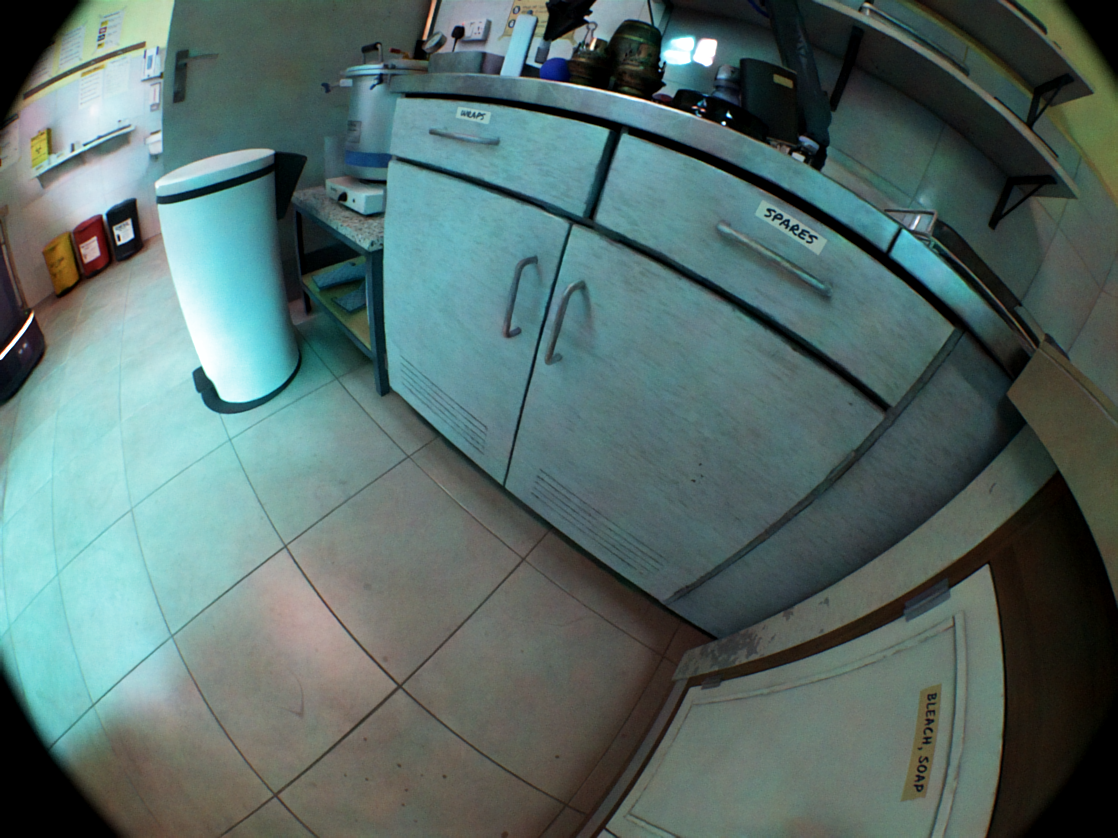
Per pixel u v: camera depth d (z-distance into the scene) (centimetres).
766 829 13.9
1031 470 14.0
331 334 113.1
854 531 38.9
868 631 26.5
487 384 65.4
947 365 24.5
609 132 33.1
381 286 78.2
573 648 65.3
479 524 81.5
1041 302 32.6
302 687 41.2
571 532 73.2
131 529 39.6
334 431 86.5
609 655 65.6
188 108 38.1
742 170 30.2
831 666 27.8
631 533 62.4
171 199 36.0
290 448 77.7
